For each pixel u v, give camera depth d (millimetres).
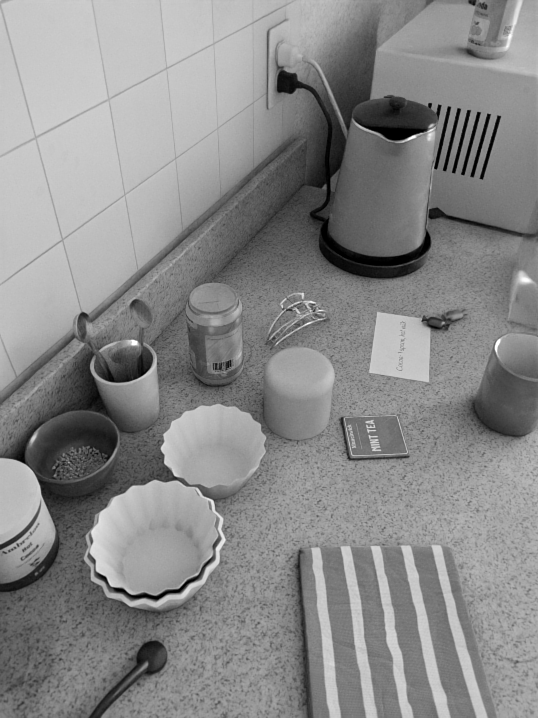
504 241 997
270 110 961
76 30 546
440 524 608
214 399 727
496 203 1033
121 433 686
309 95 1098
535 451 678
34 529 521
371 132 799
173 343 799
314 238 994
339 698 479
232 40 791
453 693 484
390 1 1347
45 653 511
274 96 946
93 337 674
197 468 652
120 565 537
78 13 542
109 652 512
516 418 668
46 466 626
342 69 1209
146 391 649
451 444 683
